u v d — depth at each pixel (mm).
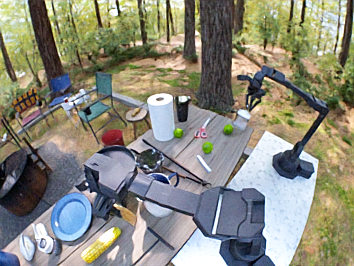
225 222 209
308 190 558
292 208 511
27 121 2007
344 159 1298
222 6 1400
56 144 1984
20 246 260
